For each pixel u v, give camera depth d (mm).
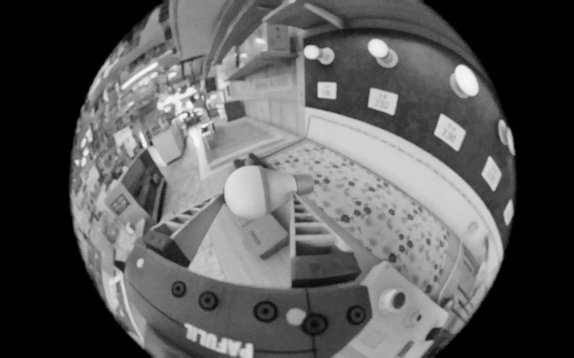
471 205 106
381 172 389
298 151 527
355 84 302
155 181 1480
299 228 80
